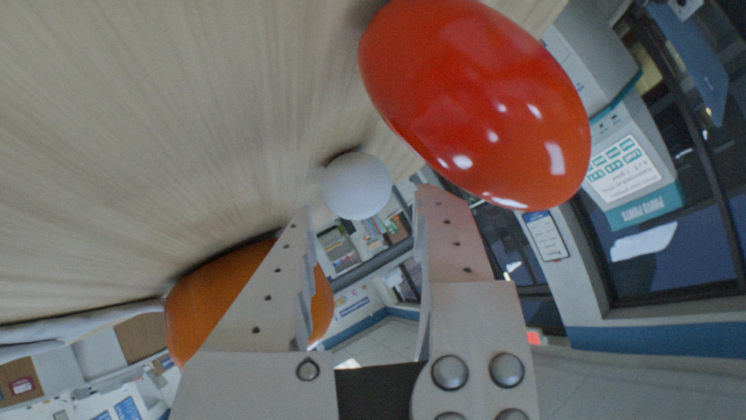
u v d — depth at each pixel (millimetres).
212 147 127
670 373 677
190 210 177
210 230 232
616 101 703
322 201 328
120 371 2788
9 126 67
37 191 95
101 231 147
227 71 90
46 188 96
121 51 67
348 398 51
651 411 635
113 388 2762
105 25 58
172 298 305
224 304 272
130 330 3213
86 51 62
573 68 823
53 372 2388
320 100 132
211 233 240
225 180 163
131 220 152
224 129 119
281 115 129
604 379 1263
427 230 86
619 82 729
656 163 691
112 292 268
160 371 3402
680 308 711
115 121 86
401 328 6218
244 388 54
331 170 199
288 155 172
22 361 2212
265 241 326
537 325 2522
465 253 72
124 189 123
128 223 153
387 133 220
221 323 76
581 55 776
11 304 176
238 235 288
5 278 139
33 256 134
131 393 6187
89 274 195
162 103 90
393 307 6775
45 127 74
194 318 281
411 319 5892
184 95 91
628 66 741
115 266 205
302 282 82
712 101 256
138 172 117
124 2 56
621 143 835
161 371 3424
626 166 867
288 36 88
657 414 576
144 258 219
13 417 3114
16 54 52
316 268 317
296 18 82
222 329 75
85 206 119
